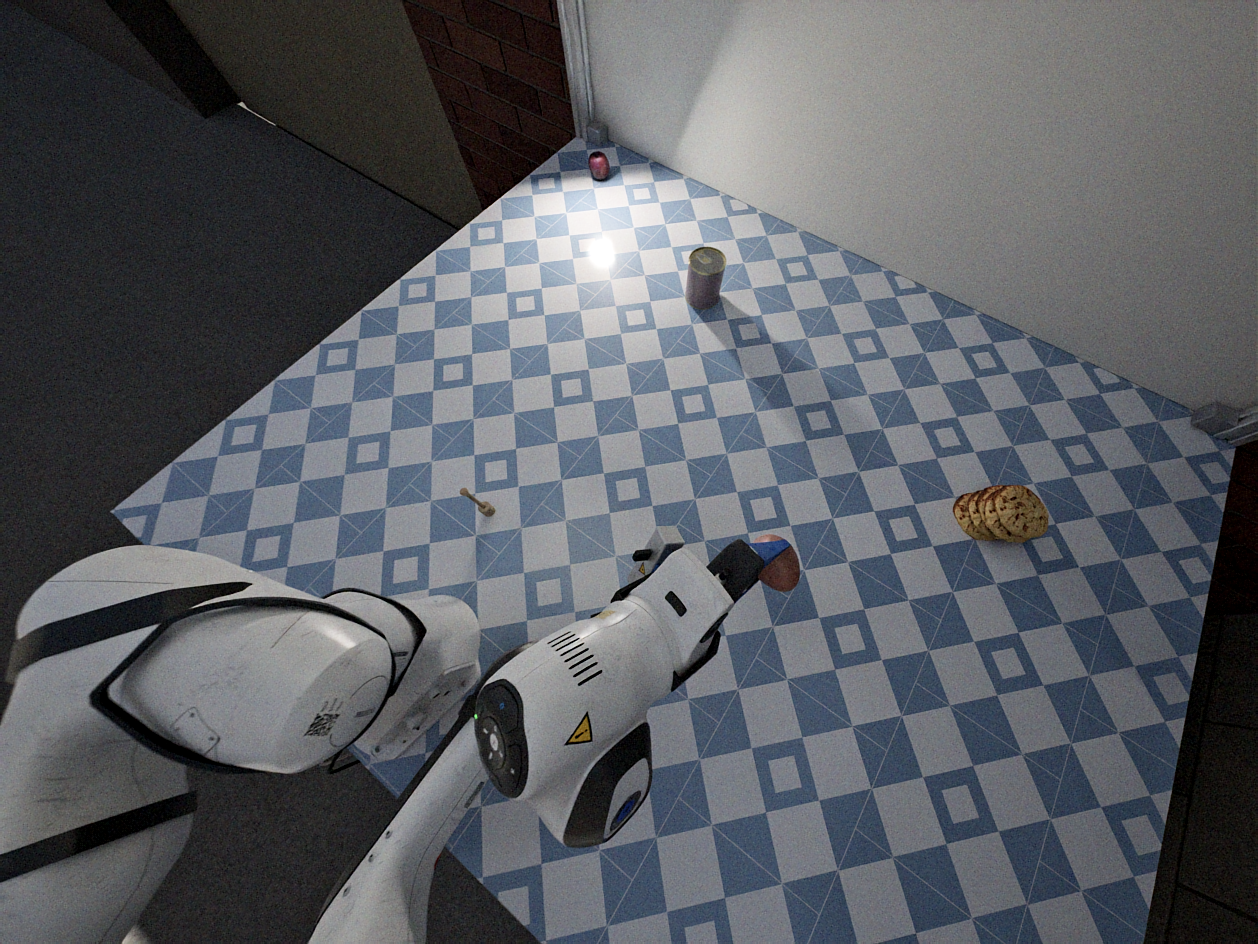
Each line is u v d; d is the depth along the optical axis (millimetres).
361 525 694
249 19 1702
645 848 539
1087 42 546
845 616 648
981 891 526
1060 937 511
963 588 666
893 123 724
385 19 1287
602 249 936
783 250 940
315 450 745
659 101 928
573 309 871
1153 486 735
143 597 279
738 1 718
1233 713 1034
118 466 1536
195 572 310
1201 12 485
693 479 731
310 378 801
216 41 1997
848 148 790
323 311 1815
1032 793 565
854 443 760
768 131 847
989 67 611
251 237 1977
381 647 322
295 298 1841
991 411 789
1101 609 656
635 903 519
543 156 1334
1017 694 610
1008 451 758
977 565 680
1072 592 665
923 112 690
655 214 980
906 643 635
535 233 952
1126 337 766
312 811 1158
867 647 632
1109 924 516
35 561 1405
